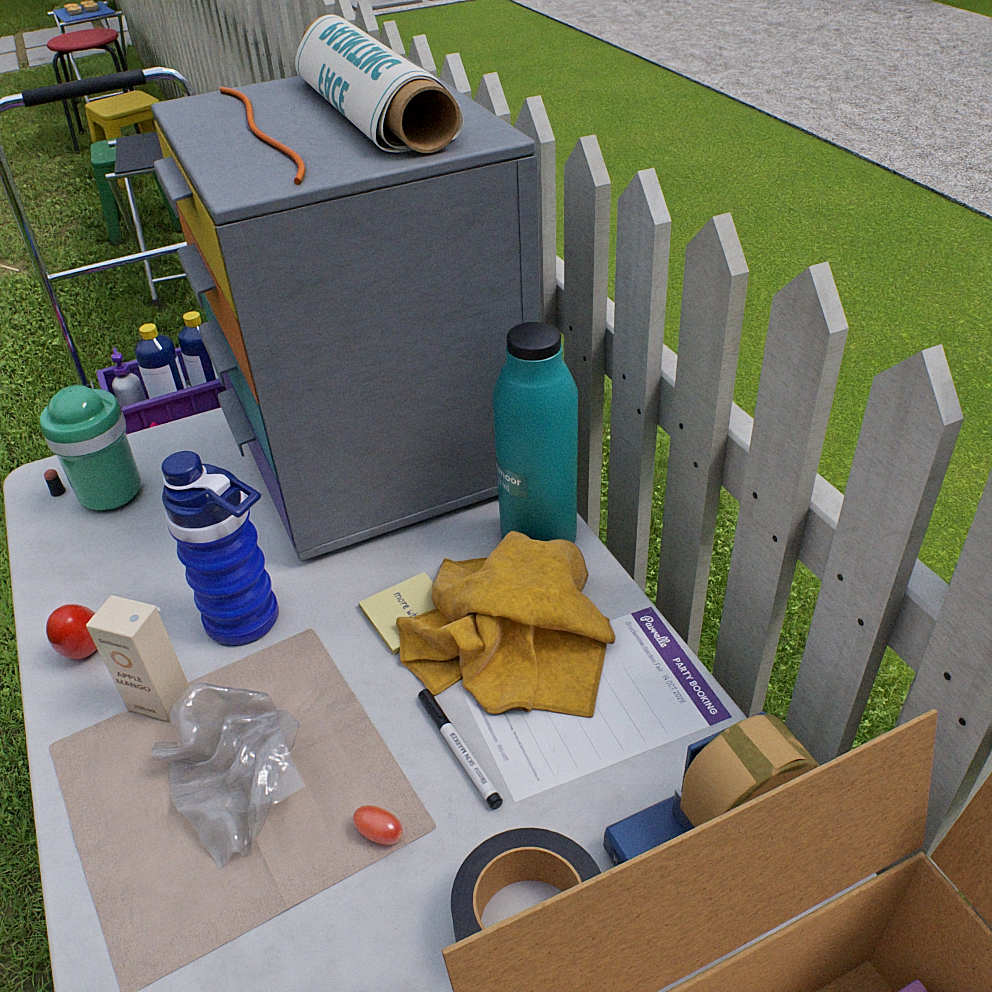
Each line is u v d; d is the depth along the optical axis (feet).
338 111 3.003
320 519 3.197
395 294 2.818
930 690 2.352
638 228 2.956
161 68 6.187
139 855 2.470
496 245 2.868
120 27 14.501
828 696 2.792
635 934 1.581
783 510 2.711
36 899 4.835
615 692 2.820
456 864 2.422
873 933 2.042
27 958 4.619
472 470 3.366
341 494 3.174
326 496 3.151
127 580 3.284
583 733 2.713
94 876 2.427
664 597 3.631
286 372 2.812
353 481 3.163
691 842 1.546
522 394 2.831
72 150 13.709
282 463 2.993
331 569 3.280
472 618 2.856
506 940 1.453
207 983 2.211
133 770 2.679
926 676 2.350
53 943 2.298
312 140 2.806
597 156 3.128
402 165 2.610
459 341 3.017
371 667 2.938
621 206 3.009
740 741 2.174
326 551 3.288
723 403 2.874
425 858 2.439
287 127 2.910
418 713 2.795
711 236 2.613
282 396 2.855
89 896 2.391
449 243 2.795
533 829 2.317
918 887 1.897
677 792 2.324
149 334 6.477
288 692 2.873
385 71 2.658
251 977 2.219
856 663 2.611
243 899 2.369
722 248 2.584
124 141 9.497
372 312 2.820
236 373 3.221
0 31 20.101
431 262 2.807
